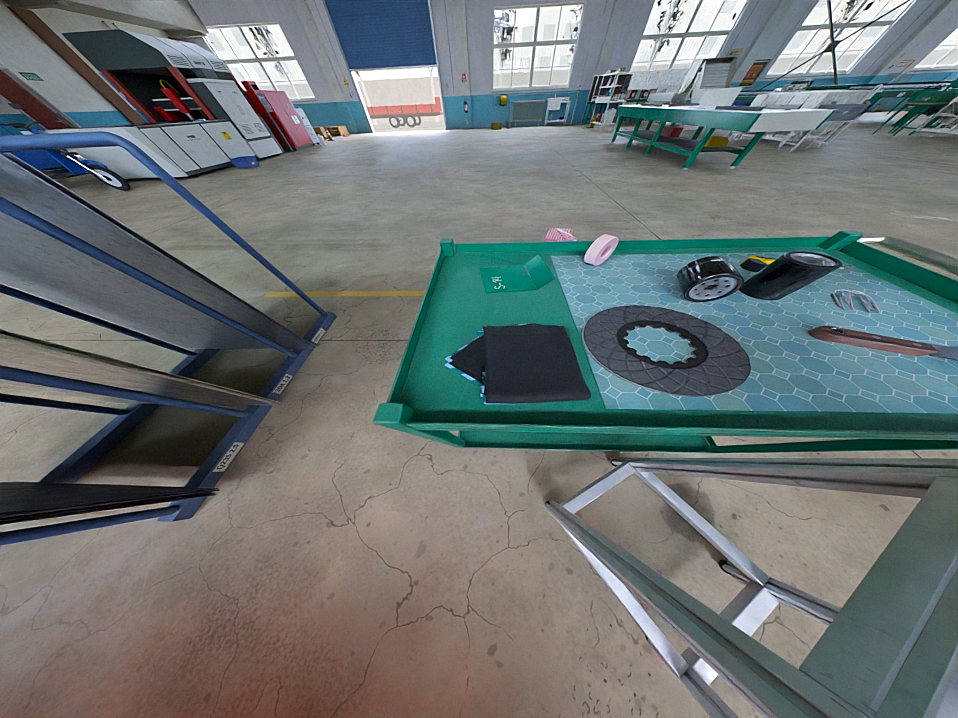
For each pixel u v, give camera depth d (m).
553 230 2.305
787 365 0.286
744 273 0.430
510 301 0.398
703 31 8.558
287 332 1.080
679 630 0.220
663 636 0.506
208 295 0.835
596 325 0.338
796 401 0.253
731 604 0.551
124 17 7.268
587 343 0.314
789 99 4.931
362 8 8.210
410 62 9.282
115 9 6.604
